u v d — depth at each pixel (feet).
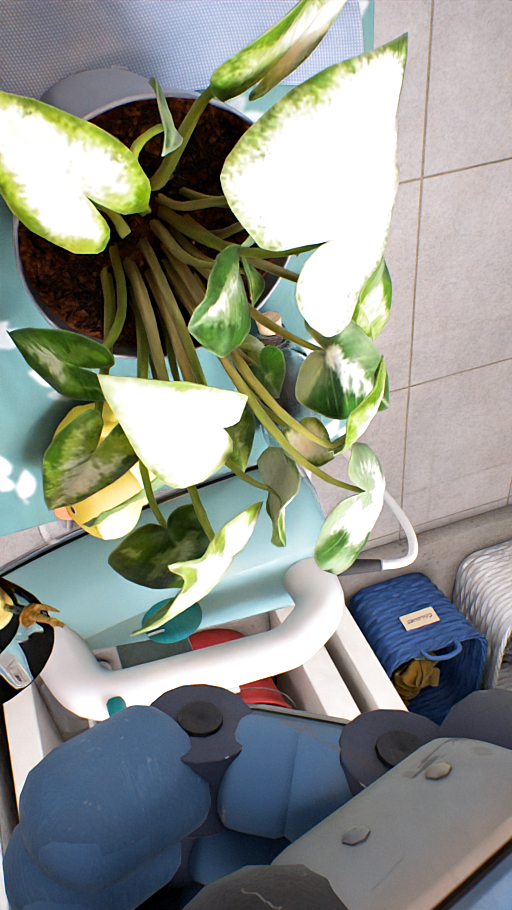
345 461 6.280
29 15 1.157
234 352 0.946
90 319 1.144
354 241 0.773
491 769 0.197
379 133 0.755
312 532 1.825
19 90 1.213
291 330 1.669
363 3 1.301
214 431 0.767
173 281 1.078
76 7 1.171
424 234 5.168
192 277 1.035
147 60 1.246
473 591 7.198
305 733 0.279
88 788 0.250
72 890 0.270
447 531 7.167
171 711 0.287
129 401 0.691
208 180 1.057
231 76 0.685
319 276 0.761
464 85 4.606
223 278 0.762
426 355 5.847
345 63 0.697
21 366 1.516
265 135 0.673
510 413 6.562
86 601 1.783
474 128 4.802
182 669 1.659
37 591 1.818
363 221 0.769
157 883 0.294
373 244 0.792
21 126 0.707
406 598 6.970
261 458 0.974
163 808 0.259
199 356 1.635
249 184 0.681
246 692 6.282
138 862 0.255
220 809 0.274
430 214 5.087
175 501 1.885
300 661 1.706
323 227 0.737
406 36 0.755
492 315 5.810
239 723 0.283
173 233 1.064
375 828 0.189
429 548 7.104
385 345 5.656
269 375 1.086
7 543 5.671
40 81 1.215
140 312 1.036
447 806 0.189
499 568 7.125
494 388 6.309
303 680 6.421
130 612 1.776
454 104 4.661
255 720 0.284
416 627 6.658
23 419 1.592
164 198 1.028
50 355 0.882
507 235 5.393
